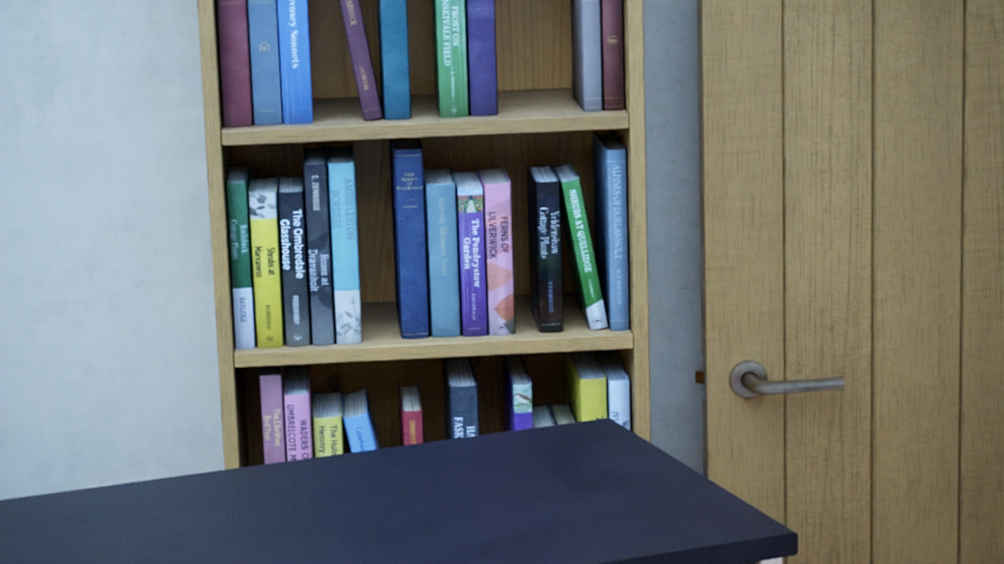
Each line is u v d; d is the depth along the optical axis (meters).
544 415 3.214
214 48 2.967
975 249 3.238
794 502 3.287
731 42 3.139
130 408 3.355
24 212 3.284
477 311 3.094
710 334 3.221
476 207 3.065
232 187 3.027
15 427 3.348
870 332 3.247
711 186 3.177
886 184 3.205
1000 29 3.177
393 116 3.031
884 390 3.267
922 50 3.171
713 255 3.198
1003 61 3.186
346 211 3.044
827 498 3.291
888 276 3.233
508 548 2.383
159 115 3.269
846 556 3.313
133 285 3.317
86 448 3.362
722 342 3.226
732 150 3.170
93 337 3.329
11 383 3.334
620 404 3.133
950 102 3.190
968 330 3.262
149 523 2.496
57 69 3.245
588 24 3.025
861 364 3.255
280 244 3.055
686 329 3.393
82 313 3.320
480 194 3.063
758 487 3.276
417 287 3.084
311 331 3.082
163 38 3.247
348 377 3.342
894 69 3.172
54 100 3.254
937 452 3.295
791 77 3.158
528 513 2.491
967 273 3.244
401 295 3.087
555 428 2.801
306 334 3.077
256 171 3.269
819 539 3.303
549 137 3.290
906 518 3.311
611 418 3.138
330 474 2.648
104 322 3.326
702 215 3.200
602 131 3.294
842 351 3.248
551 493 2.556
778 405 3.254
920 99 3.185
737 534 2.403
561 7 3.253
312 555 2.380
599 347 3.091
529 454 2.701
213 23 2.961
